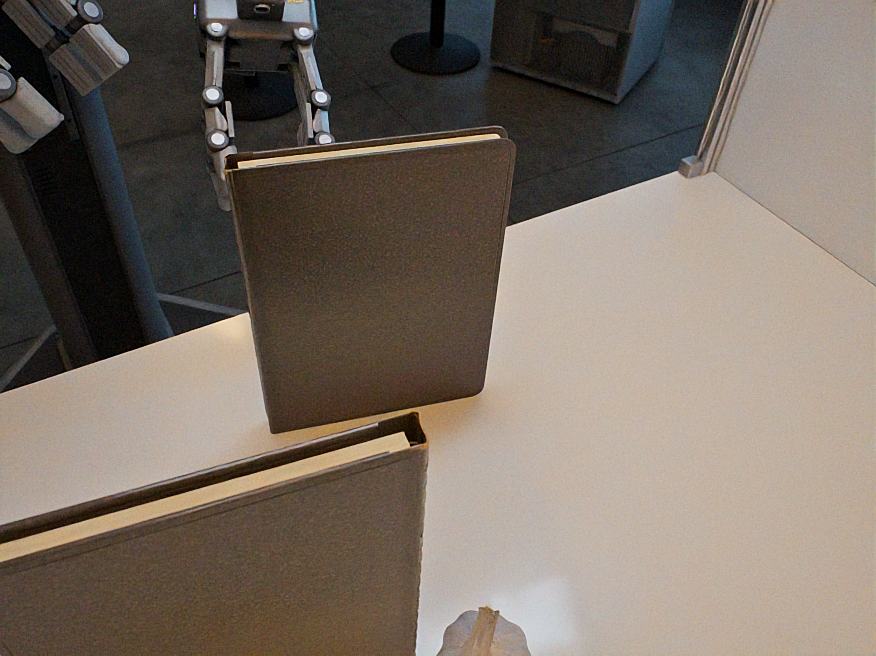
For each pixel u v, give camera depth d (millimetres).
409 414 313
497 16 2576
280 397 569
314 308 517
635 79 2631
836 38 709
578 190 2212
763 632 503
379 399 602
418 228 494
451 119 2459
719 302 729
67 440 584
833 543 552
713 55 2874
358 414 608
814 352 688
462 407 624
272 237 468
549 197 2181
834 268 773
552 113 2515
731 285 747
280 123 2394
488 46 2841
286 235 470
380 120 2434
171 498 285
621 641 494
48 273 1126
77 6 432
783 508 571
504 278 739
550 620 502
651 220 816
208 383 630
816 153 765
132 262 1186
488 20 3001
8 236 1951
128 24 2832
